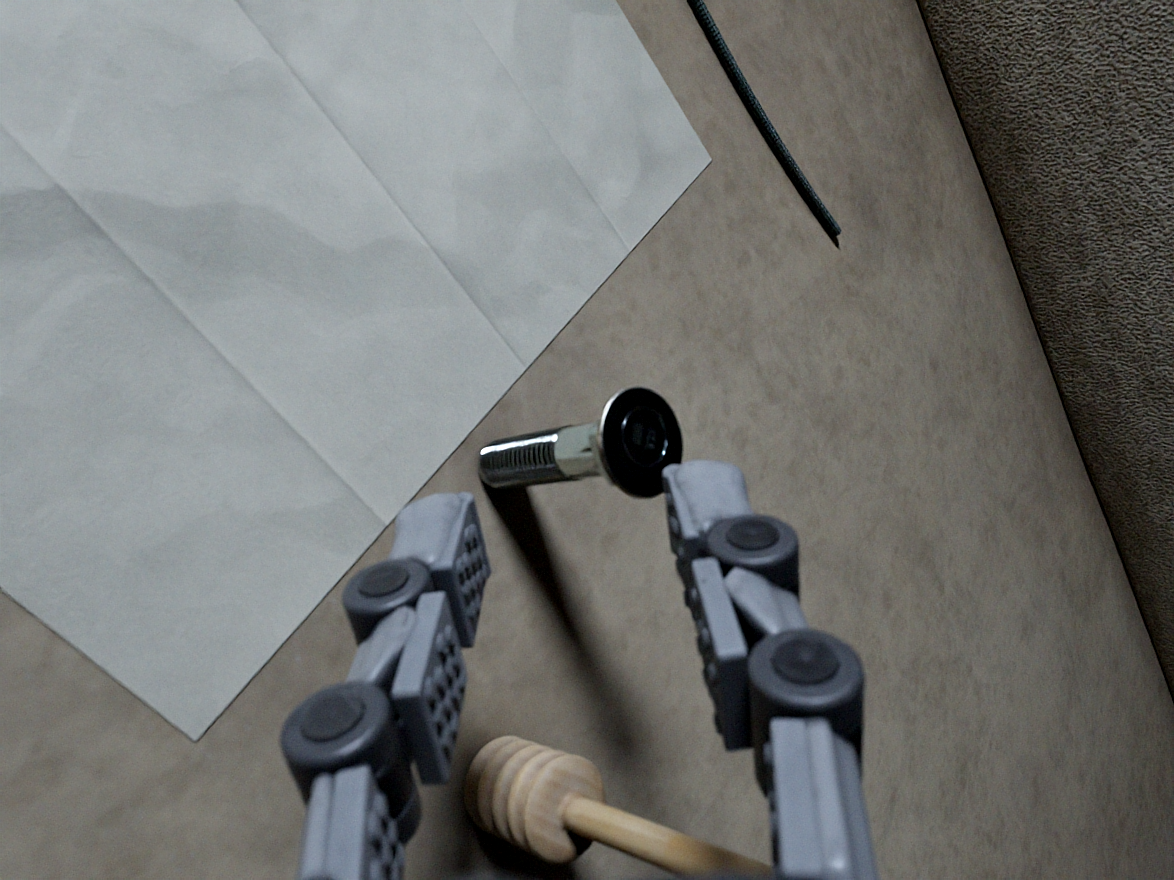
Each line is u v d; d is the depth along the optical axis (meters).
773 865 0.079
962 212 0.361
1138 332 0.367
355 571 0.164
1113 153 0.337
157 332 0.146
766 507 0.250
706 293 0.243
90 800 0.132
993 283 0.373
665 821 0.210
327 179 0.170
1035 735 0.349
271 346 0.158
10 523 0.129
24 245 0.134
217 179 0.155
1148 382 0.375
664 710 0.214
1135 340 0.370
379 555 0.168
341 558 0.162
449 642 0.112
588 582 0.202
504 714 0.183
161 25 0.152
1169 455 0.388
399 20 0.185
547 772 0.158
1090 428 0.405
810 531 0.263
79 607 0.133
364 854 0.079
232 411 0.152
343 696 0.096
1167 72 0.311
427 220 0.184
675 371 0.231
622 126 0.228
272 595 0.153
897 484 0.300
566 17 0.219
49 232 0.137
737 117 0.263
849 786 0.081
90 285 0.140
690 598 0.124
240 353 0.154
